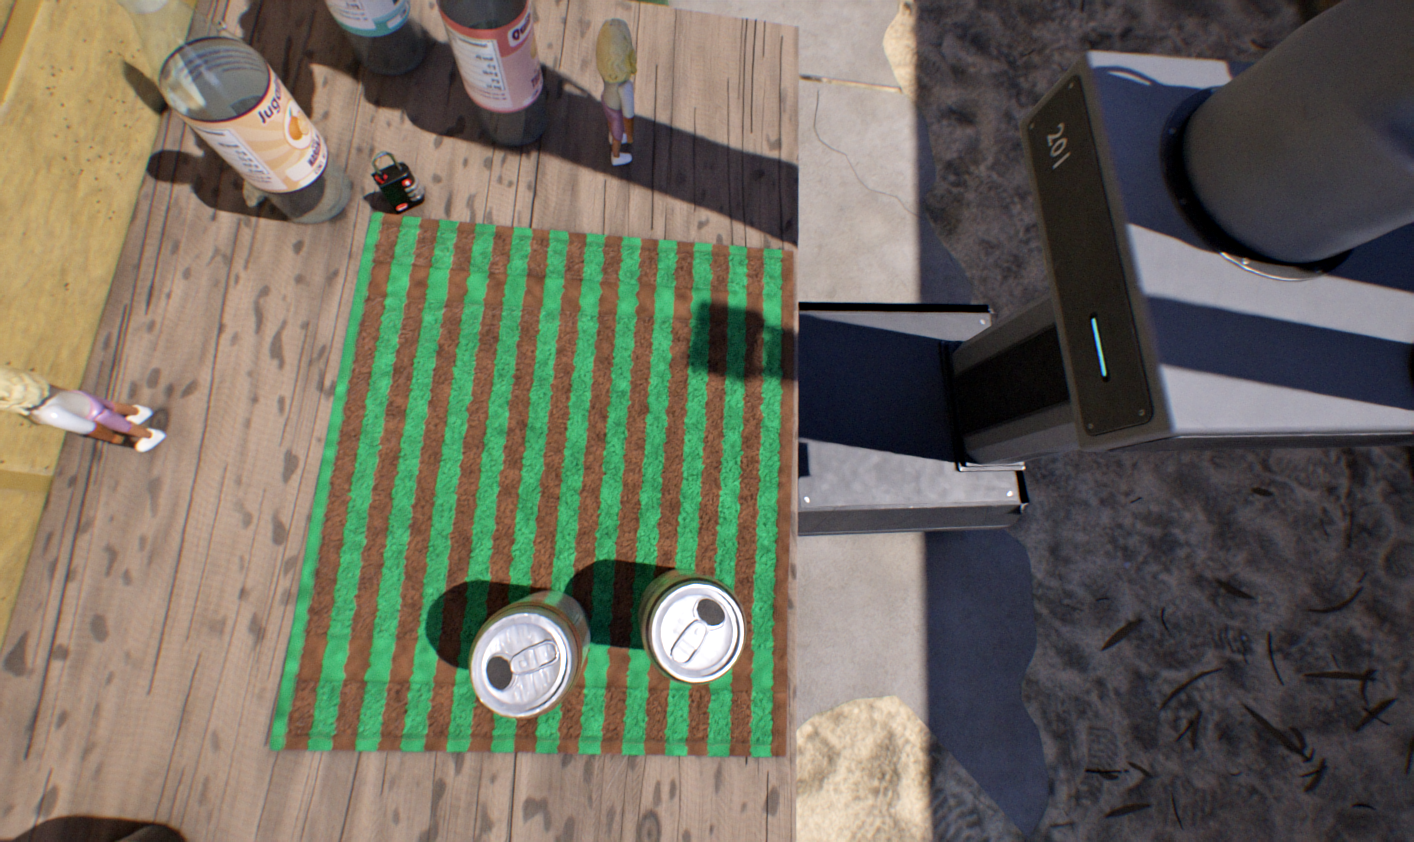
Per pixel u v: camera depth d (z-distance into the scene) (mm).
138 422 441
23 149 397
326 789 405
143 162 492
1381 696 1375
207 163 497
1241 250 407
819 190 1492
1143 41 1754
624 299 511
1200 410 374
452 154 527
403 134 525
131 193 482
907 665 1249
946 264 1489
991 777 1218
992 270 1499
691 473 483
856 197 1501
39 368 418
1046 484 1387
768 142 571
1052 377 859
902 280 1463
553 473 468
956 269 1489
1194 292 394
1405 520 1487
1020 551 1339
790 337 522
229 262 480
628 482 475
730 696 448
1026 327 914
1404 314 412
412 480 454
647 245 525
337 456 452
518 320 494
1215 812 1260
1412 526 1483
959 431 1093
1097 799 1237
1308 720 1339
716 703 445
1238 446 431
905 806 1183
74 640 407
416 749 414
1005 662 1277
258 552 434
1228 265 403
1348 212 352
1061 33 1727
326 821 401
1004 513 1110
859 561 1287
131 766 395
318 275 486
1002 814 1204
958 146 1575
